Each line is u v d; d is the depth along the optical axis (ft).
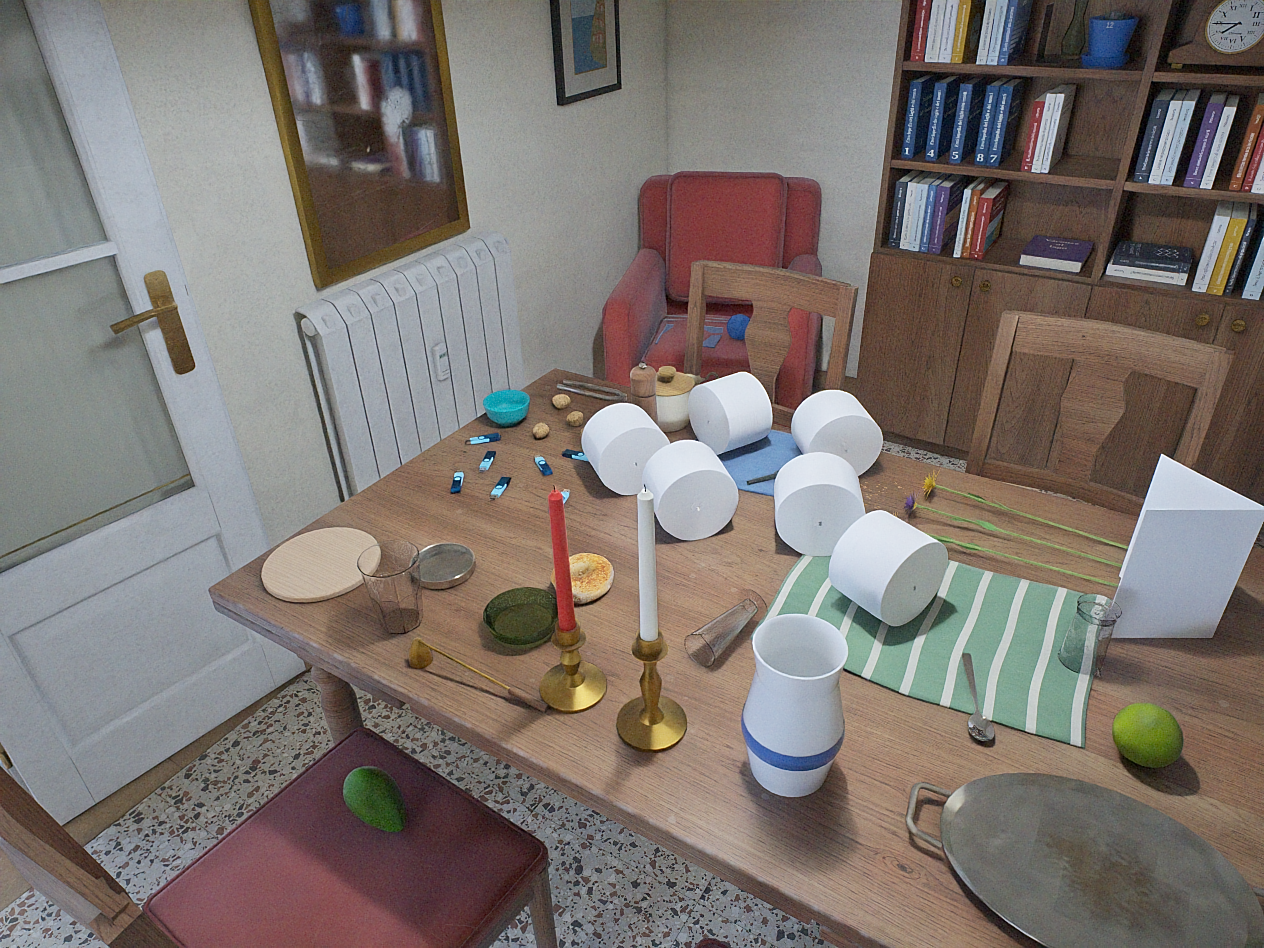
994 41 7.784
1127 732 3.230
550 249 9.558
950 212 8.880
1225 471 8.284
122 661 6.103
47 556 5.509
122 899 2.441
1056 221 8.974
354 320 7.090
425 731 6.794
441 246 8.147
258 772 6.513
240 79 6.082
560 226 9.601
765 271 6.652
